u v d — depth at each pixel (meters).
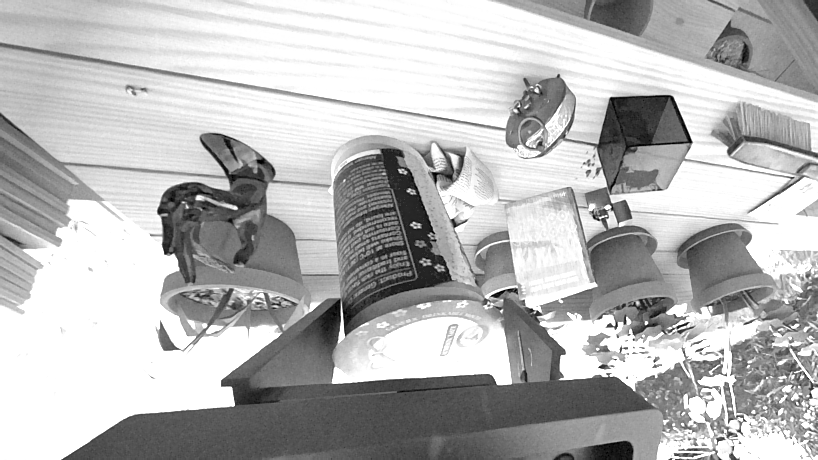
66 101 0.296
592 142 0.450
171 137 0.341
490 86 0.355
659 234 0.711
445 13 0.290
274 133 0.358
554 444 0.068
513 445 0.065
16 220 0.413
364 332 0.122
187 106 0.318
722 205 0.654
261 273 0.406
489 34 0.310
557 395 0.078
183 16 0.260
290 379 0.090
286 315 0.498
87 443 0.050
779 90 0.431
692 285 0.762
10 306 0.428
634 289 0.595
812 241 1.568
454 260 0.143
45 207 0.444
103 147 0.338
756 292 0.769
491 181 0.456
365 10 0.277
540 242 0.498
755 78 0.419
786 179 0.614
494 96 0.366
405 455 0.058
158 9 0.254
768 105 0.448
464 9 0.289
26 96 0.288
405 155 0.171
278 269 0.432
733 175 0.574
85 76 0.283
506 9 0.295
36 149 0.439
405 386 0.083
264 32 0.278
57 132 0.318
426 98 0.354
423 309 0.124
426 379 0.088
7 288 0.424
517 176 0.481
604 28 0.336
